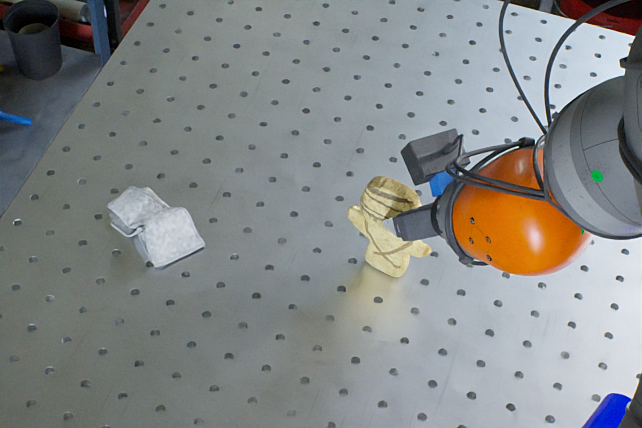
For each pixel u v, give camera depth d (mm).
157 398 1327
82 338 1377
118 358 1360
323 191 1549
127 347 1371
